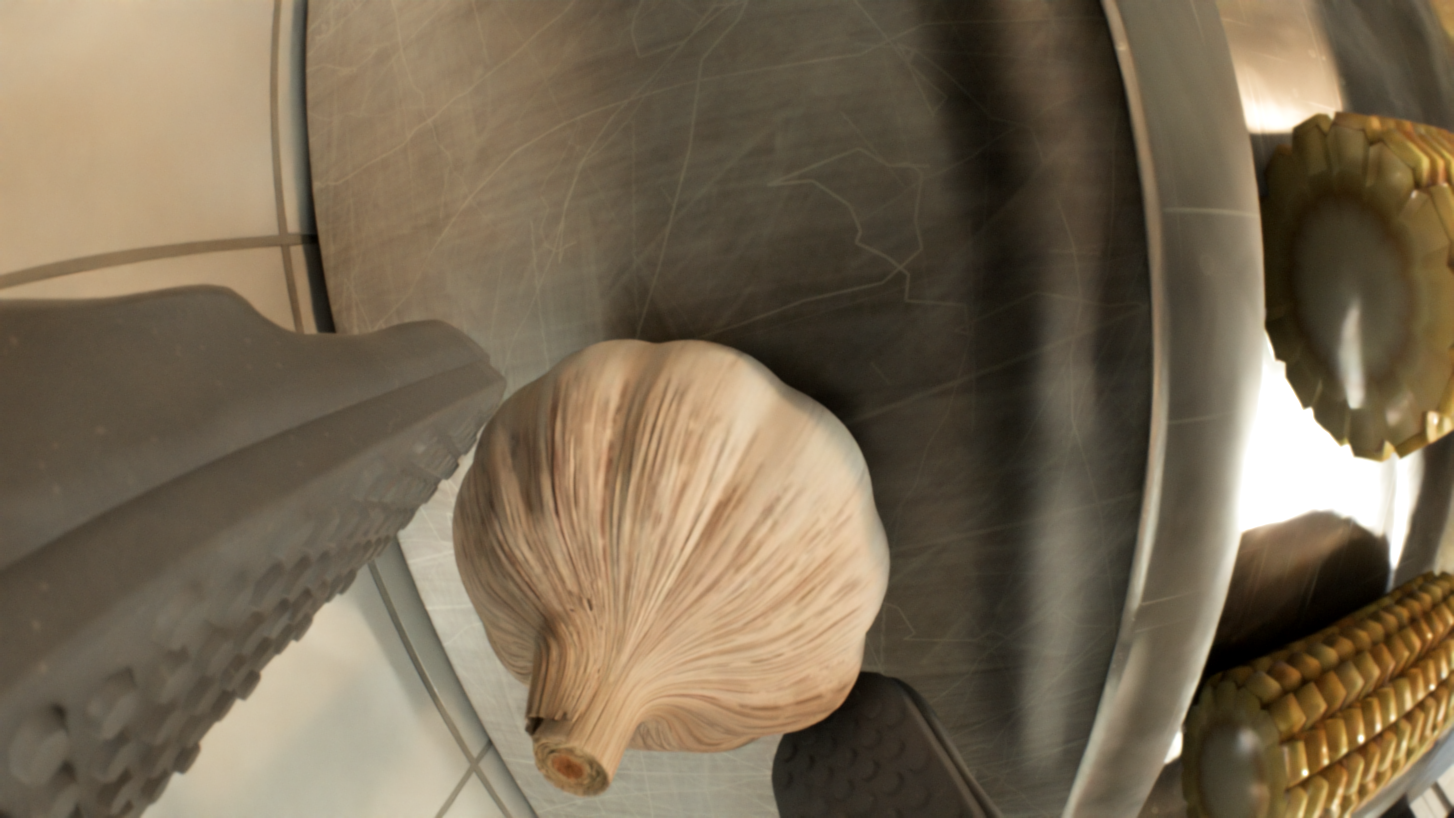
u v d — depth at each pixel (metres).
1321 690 0.053
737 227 0.082
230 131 0.077
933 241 0.077
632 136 0.080
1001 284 0.077
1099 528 0.084
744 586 0.052
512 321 0.092
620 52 0.076
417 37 0.080
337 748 0.090
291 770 0.075
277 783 0.071
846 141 0.075
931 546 0.090
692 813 0.121
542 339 0.092
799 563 0.054
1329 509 0.071
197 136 0.068
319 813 0.077
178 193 0.066
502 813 0.137
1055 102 0.067
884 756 0.058
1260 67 0.054
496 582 0.055
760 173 0.079
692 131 0.078
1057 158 0.070
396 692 0.113
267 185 0.090
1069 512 0.084
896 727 0.061
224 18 0.066
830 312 0.083
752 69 0.074
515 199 0.086
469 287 0.092
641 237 0.084
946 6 0.066
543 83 0.079
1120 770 0.052
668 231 0.083
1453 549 0.054
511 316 0.092
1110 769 0.052
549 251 0.087
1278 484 0.073
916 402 0.084
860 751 0.062
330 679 0.094
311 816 0.075
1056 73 0.066
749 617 0.052
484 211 0.087
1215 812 0.065
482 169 0.085
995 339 0.079
